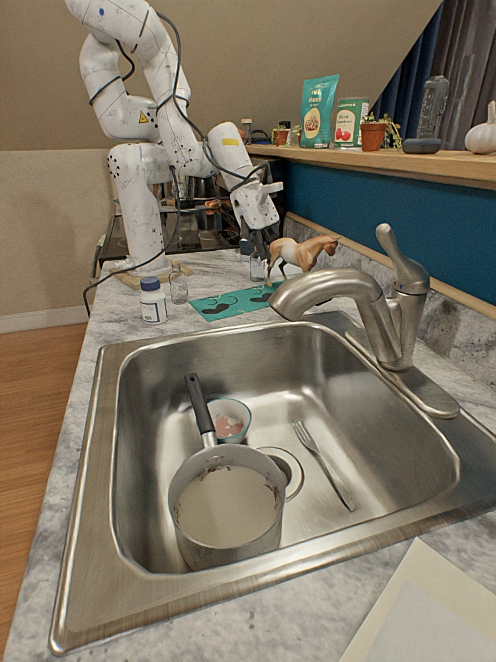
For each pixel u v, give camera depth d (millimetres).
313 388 752
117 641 266
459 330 556
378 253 753
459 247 557
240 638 266
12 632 273
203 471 547
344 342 643
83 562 314
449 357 584
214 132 768
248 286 897
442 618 272
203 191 1986
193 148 750
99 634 267
